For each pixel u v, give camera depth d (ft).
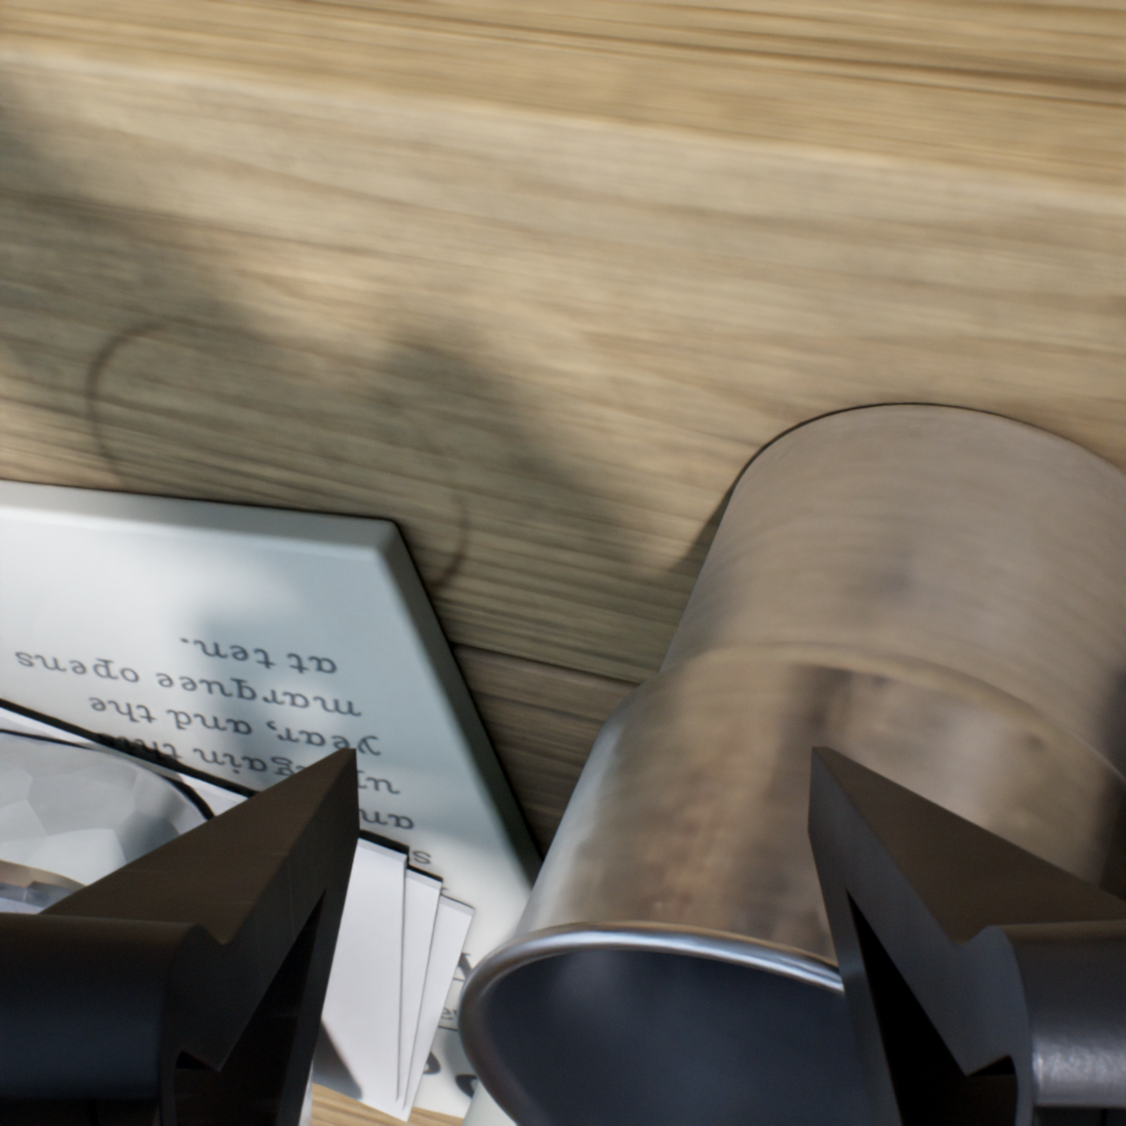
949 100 0.906
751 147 0.909
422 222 1.010
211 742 1.394
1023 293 0.909
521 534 1.159
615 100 0.938
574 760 1.305
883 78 0.921
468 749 1.293
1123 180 0.862
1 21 1.041
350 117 0.977
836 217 0.916
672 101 0.932
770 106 0.921
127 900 0.649
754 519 0.978
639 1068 1.006
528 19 0.982
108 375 1.189
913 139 0.895
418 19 0.994
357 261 1.046
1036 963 0.549
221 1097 0.691
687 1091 1.012
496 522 1.159
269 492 1.215
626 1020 1.010
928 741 0.841
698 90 0.934
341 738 1.330
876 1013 0.701
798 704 0.859
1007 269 0.903
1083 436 0.957
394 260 1.036
